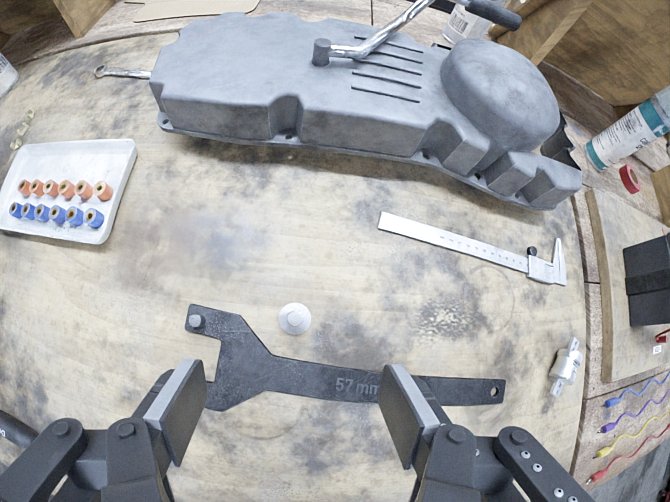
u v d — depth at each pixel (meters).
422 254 0.230
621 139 0.236
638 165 0.340
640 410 0.209
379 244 0.228
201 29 0.199
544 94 0.164
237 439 0.178
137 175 0.223
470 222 0.244
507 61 0.168
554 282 0.237
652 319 0.186
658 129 0.178
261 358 0.192
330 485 0.174
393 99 0.192
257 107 0.181
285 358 0.194
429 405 0.079
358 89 0.190
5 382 0.153
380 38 0.191
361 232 0.229
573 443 0.194
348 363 0.202
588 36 0.237
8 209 0.194
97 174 0.216
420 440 0.066
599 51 0.254
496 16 0.179
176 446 0.064
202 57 0.188
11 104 0.232
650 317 0.190
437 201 0.245
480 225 0.245
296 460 0.178
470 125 0.195
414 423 0.069
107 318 0.189
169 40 0.275
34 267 0.188
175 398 0.069
